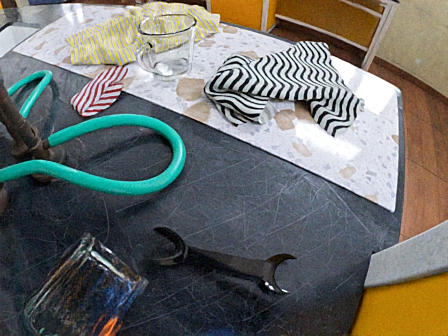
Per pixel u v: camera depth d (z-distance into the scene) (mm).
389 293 171
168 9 492
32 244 211
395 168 299
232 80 318
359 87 399
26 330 156
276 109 331
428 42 1572
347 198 272
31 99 290
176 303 200
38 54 436
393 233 247
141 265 217
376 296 189
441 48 1522
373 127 341
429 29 1478
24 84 363
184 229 242
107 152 288
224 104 323
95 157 283
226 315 197
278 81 357
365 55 1849
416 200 1205
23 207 234
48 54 431
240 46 441
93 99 336
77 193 253
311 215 258
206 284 212
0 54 706
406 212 1158
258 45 448
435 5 1278
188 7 511
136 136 305
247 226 248
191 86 361
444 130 1620
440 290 110
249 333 188
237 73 323
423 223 1120
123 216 244
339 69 426
